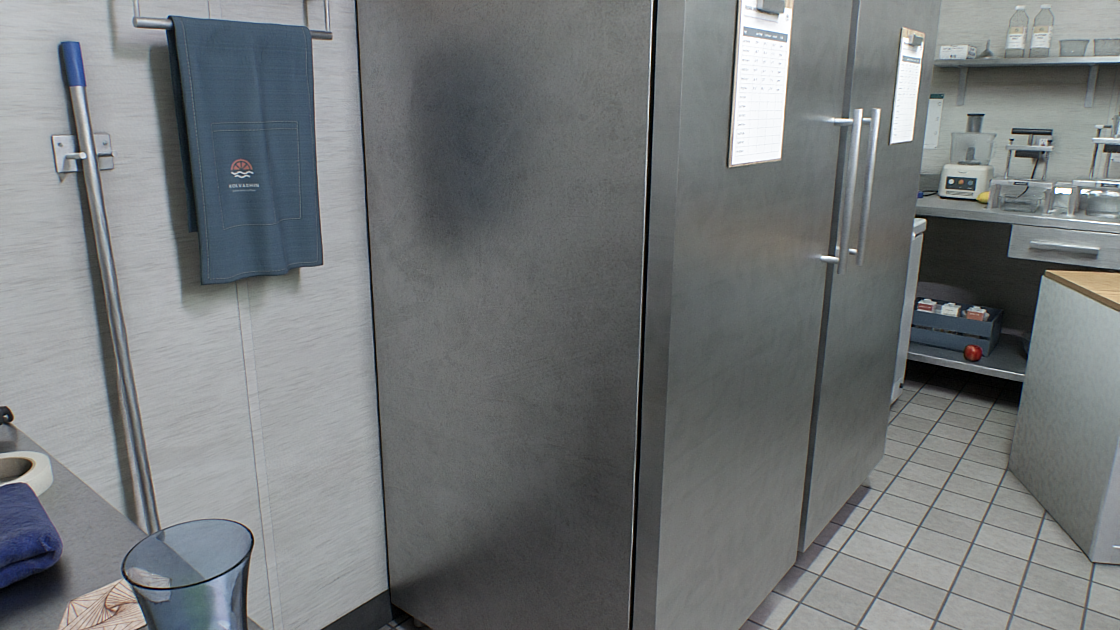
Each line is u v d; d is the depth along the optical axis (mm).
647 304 1289
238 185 1399
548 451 1507
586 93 1281
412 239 1646
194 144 1309
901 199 2272
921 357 3541
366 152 1688
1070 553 2312
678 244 1242
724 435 1522
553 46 1305
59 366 1283
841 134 1806
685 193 1232
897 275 2383
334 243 1681
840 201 1839
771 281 1579
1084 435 2344
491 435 1607
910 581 2182
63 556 767
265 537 1664
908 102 2139
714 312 1390
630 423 1360
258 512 1642
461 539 1745
